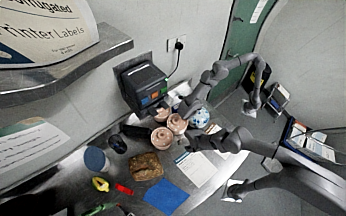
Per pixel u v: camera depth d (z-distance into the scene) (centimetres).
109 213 48.9
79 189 53.5
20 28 15.3
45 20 15.6
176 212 52.7
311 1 125.2
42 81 15.9
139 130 71.2
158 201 55.9
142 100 53.0
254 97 80.1
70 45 18.7
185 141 77.8
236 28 92.1
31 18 15.2
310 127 175.4
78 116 51.3
